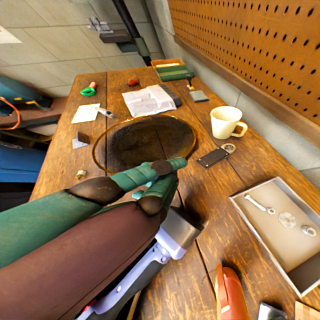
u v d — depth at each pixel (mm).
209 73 432
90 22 580
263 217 202
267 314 140
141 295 152
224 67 304
